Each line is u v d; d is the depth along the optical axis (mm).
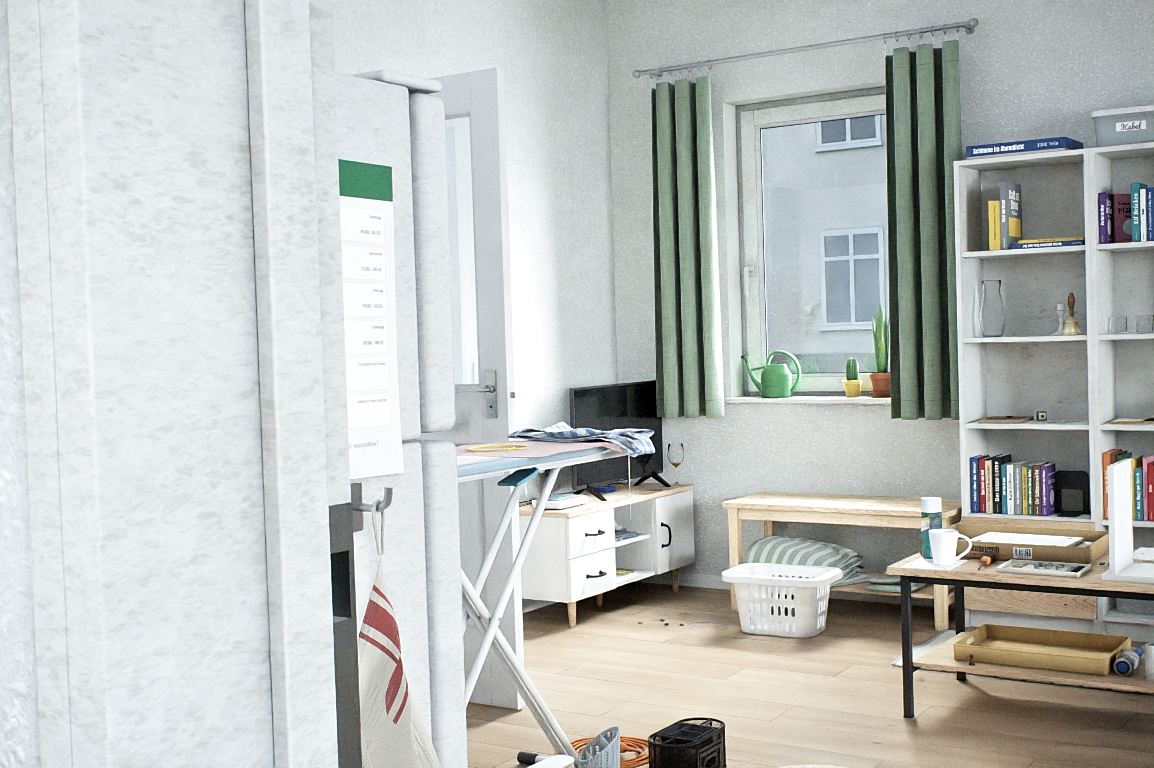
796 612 5245
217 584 616
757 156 6245
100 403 565
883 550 5875
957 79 5448
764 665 4858
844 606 5827
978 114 5571
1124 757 3722
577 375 6282
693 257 6146
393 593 1338
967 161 5281
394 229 1344
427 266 1387
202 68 612
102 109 567
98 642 567
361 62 5100
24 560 617
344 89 1287
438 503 1397
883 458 5857
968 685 4506
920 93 5519
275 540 635
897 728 4055
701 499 6349
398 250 1348
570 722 4226
